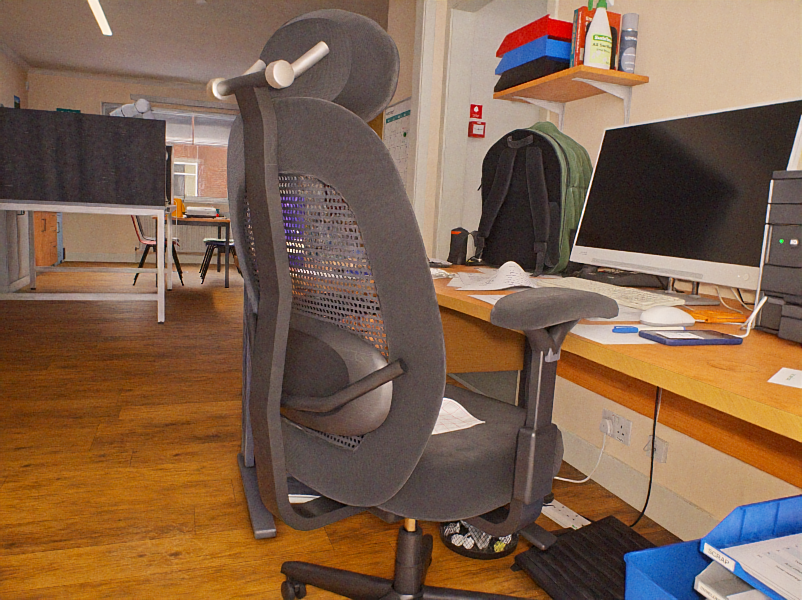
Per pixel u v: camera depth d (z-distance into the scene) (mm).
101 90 8048
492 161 2036
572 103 2266
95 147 4024
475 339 2334
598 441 2124
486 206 2049
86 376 3005
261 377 921
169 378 3058
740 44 1569
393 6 4189
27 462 1998
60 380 2913
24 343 3585
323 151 801
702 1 1685
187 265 8466
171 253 5953
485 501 960
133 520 1682
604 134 1703
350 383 877
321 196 838
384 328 852
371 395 863
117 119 4042
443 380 832
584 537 1550
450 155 3380
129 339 3849
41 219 6481
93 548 1532
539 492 930
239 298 5773
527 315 815
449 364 2312
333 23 818
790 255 998
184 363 3357
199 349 3696
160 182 4195
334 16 822
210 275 7456
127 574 1434
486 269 2019
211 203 8744
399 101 4033
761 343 954
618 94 1957
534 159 1910
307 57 802
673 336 912
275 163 857
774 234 1026
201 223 6261
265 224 876
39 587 1359
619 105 2020
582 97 2185
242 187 994
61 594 1341
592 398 2157
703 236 1308
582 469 2180
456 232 2134
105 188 4089
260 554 1557
